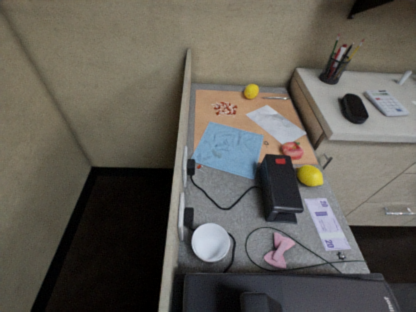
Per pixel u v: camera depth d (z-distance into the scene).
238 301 0.310
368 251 1.363
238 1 0.790
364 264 0.534
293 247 0.550
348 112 0.744
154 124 1.241
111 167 1.544
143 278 1.189
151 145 1.376
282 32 0.872
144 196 1.520
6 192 0.845
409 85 0.939
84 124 1.235
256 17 0.830
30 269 0.982
